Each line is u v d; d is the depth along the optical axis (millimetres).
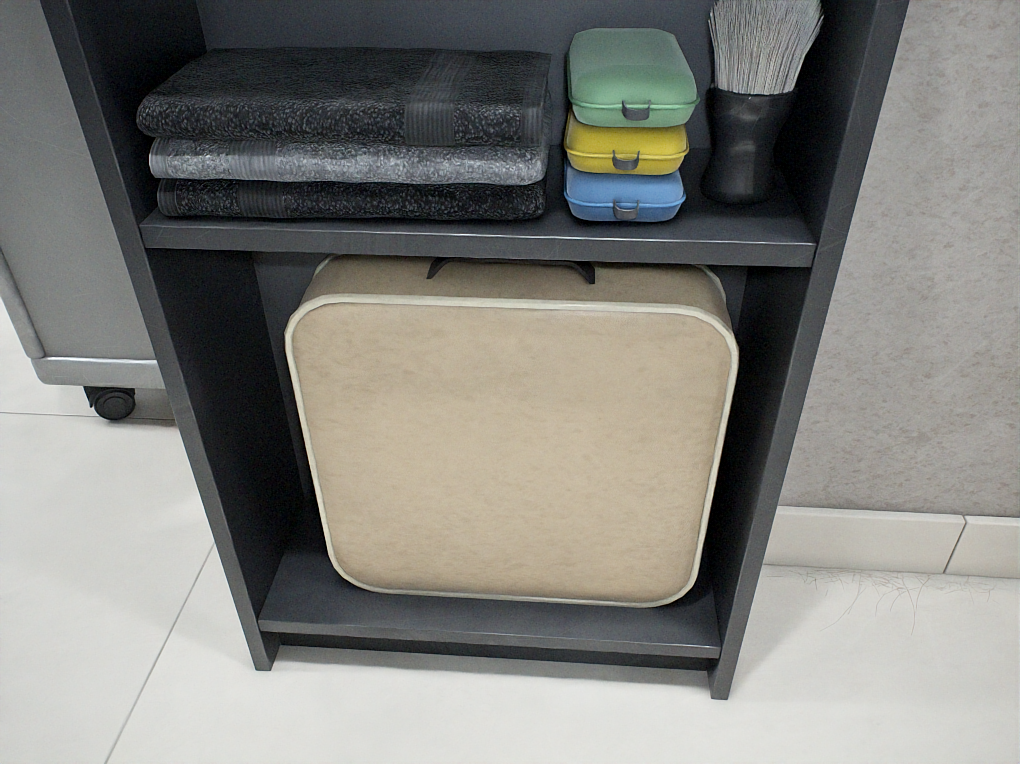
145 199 523
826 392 767
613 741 731
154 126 481
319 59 544
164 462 1035
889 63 424
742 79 488
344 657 803
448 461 651
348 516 704
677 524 681
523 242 502
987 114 609
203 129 480
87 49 456
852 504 847
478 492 670
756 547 640
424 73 519
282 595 770
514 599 762
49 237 913
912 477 820
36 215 898
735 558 679
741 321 691
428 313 577
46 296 960
